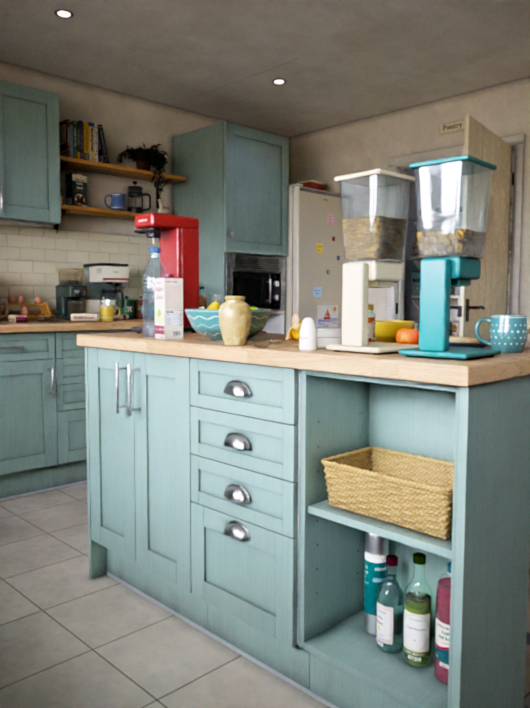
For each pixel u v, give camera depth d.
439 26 3.154
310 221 4.564
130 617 2.064
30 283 3.826
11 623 2.023
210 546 1.837
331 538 1.660
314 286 4.634
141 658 1.827
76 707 1.606
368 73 3.807
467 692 1.293
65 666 1.786
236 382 1.695
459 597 1.260
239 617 1.748
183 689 1.682
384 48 3.430
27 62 3.648
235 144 4.159
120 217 4.151
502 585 1.381
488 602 1.337
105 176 4.146
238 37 3.293
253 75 3.847
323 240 4.675
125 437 2.123
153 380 2.001
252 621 1.710
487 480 1.301
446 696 1.386
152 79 3.922
